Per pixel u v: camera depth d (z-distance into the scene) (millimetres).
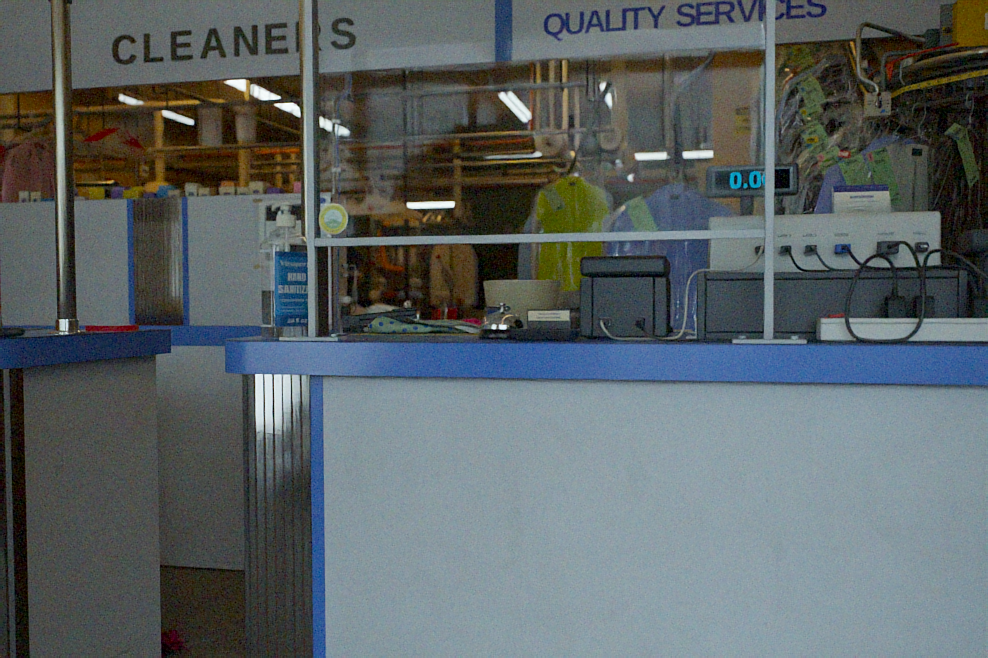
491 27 3480
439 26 3525
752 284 1464
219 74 3737
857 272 1355
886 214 1493
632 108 8848
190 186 3686
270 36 3673
